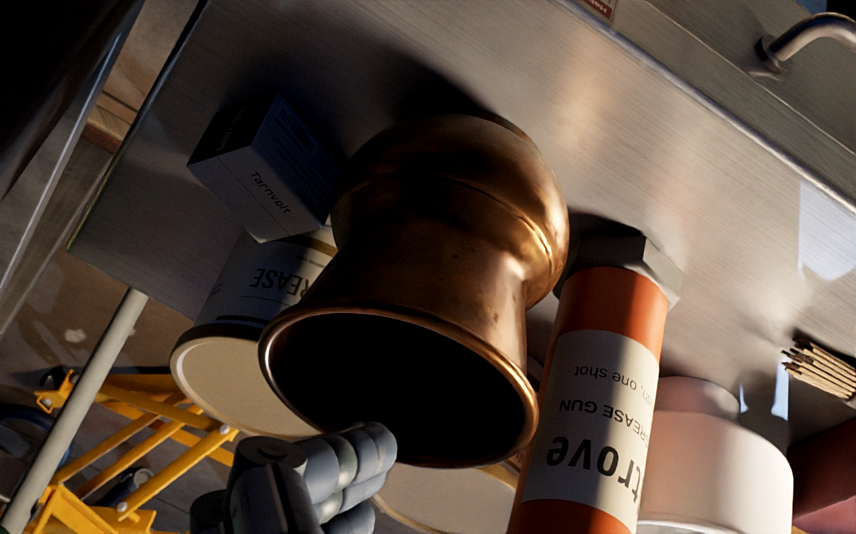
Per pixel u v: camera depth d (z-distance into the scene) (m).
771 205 0.483
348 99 0.500
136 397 2.514
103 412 2.950
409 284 0.400
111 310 2.492
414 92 0.485
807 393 0.586
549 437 0.457
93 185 1.887
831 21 0.518
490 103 0.478
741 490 0.542
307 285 0.552
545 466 0.447
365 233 0.438
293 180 0.503
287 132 0.506
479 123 0.458
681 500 0.535
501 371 0.394
